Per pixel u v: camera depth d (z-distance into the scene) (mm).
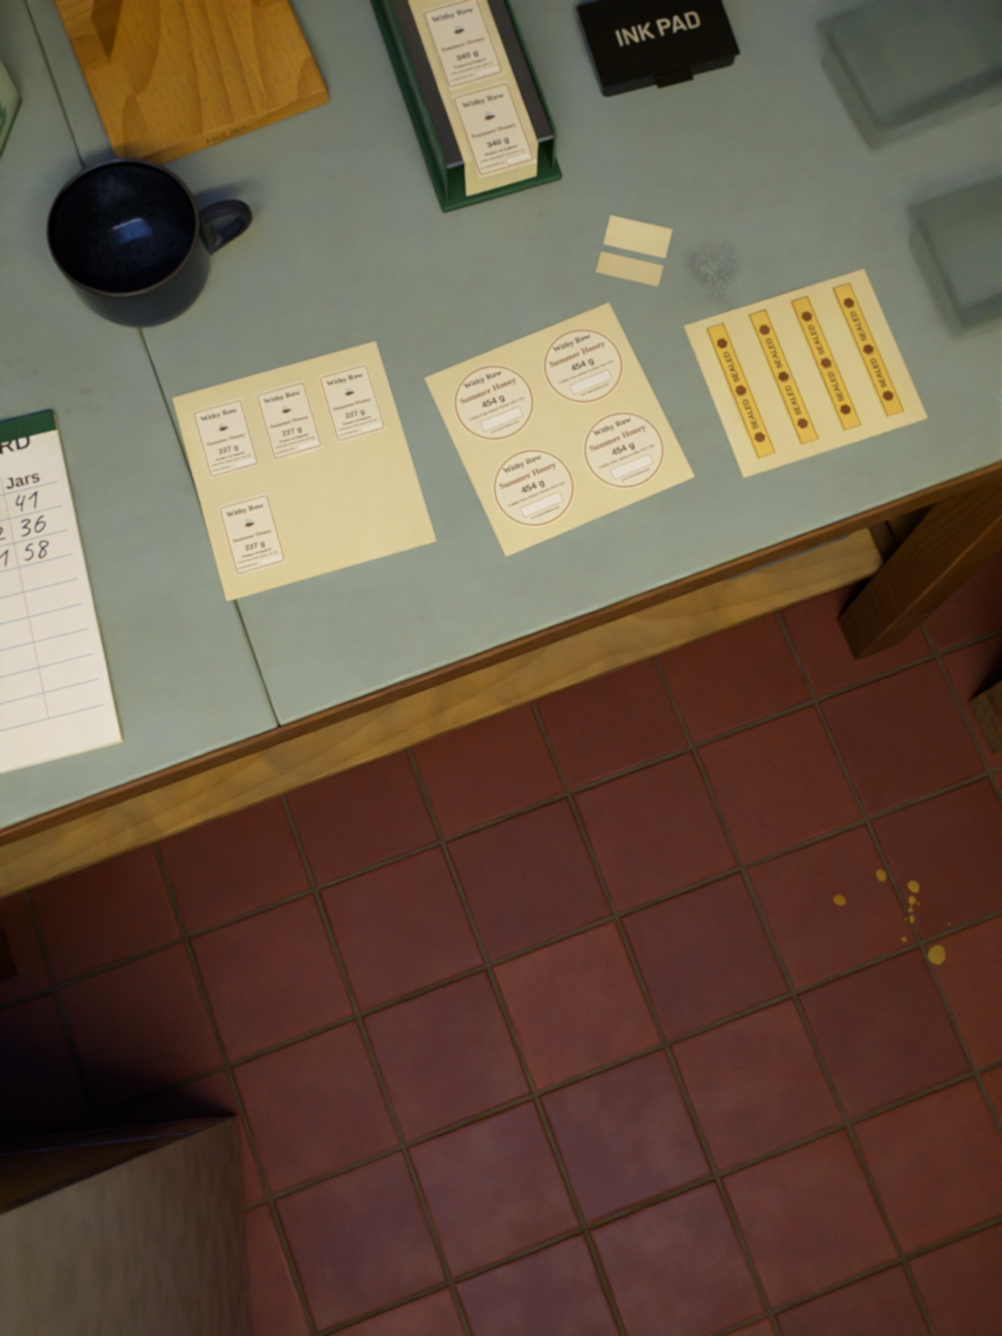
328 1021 1724
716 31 970
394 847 1768
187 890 1758
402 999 1732
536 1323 1652
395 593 903
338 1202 1681
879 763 1787
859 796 1779
